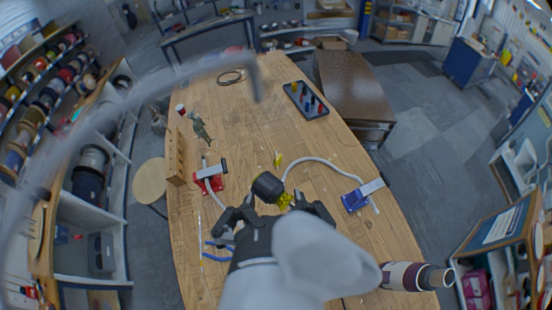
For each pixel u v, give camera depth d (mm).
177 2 1575
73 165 1322
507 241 292
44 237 456
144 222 1418
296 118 711
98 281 721
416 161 1430
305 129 676
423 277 196
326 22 2624
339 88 1441
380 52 2640
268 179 251
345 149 608
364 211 483
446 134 1536
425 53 2714
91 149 1328
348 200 485
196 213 542
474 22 2130
